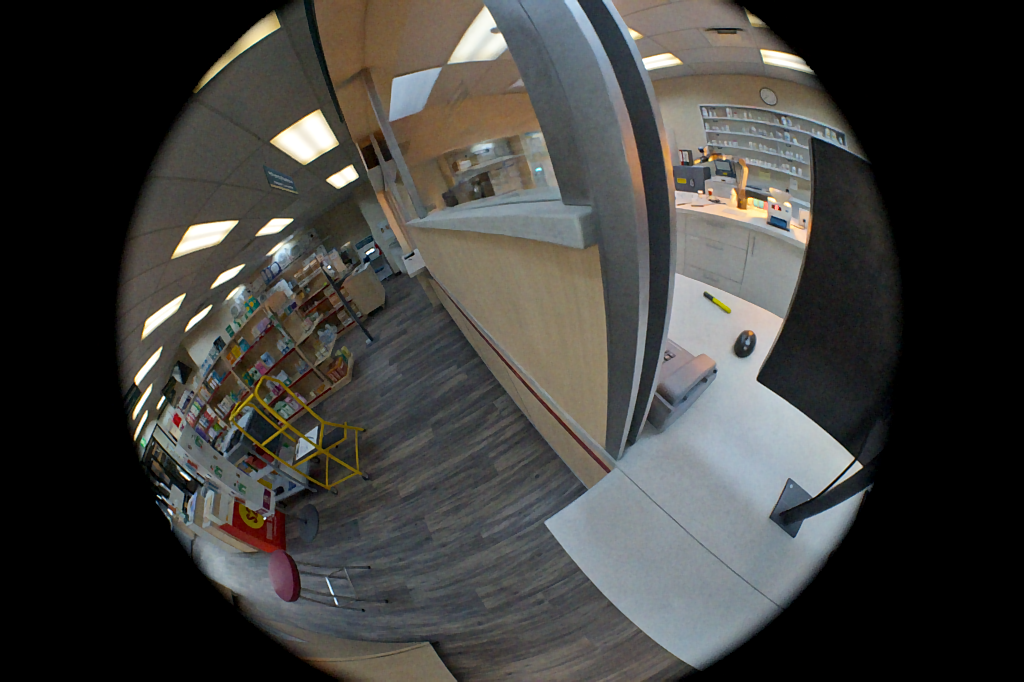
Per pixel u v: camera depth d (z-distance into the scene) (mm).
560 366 343
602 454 375
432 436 1553
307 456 1004
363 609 402
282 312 1761
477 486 1165
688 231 1361
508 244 269
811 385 98
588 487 903
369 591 549
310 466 1491
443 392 1896
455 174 2500
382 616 396
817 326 85
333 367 2304
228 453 615
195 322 1771
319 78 512
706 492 219
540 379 499
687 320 526
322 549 762
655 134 91
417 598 563
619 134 79
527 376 581
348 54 239
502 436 1412
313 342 2373
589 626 333
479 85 1868
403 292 4497
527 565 715
